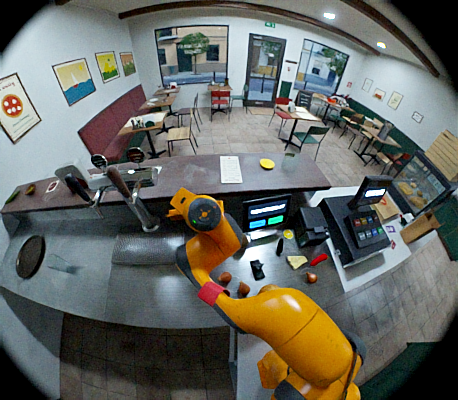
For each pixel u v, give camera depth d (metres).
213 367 0.911
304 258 0.677
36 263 0.561
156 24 2.253
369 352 0.778
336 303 1.200
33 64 0.602
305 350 0.138
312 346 0.137
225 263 0.693
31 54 0.524
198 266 0.314
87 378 0.646
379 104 2.879
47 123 1.024
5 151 0.586
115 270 0.639
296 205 0.907
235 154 0.856
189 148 2.834
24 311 0.572
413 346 0.539
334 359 0.115
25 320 0.543
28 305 0.637
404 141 2.401
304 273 0.649
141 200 0.631
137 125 1.961
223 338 1.082
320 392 0.111
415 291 1.032
